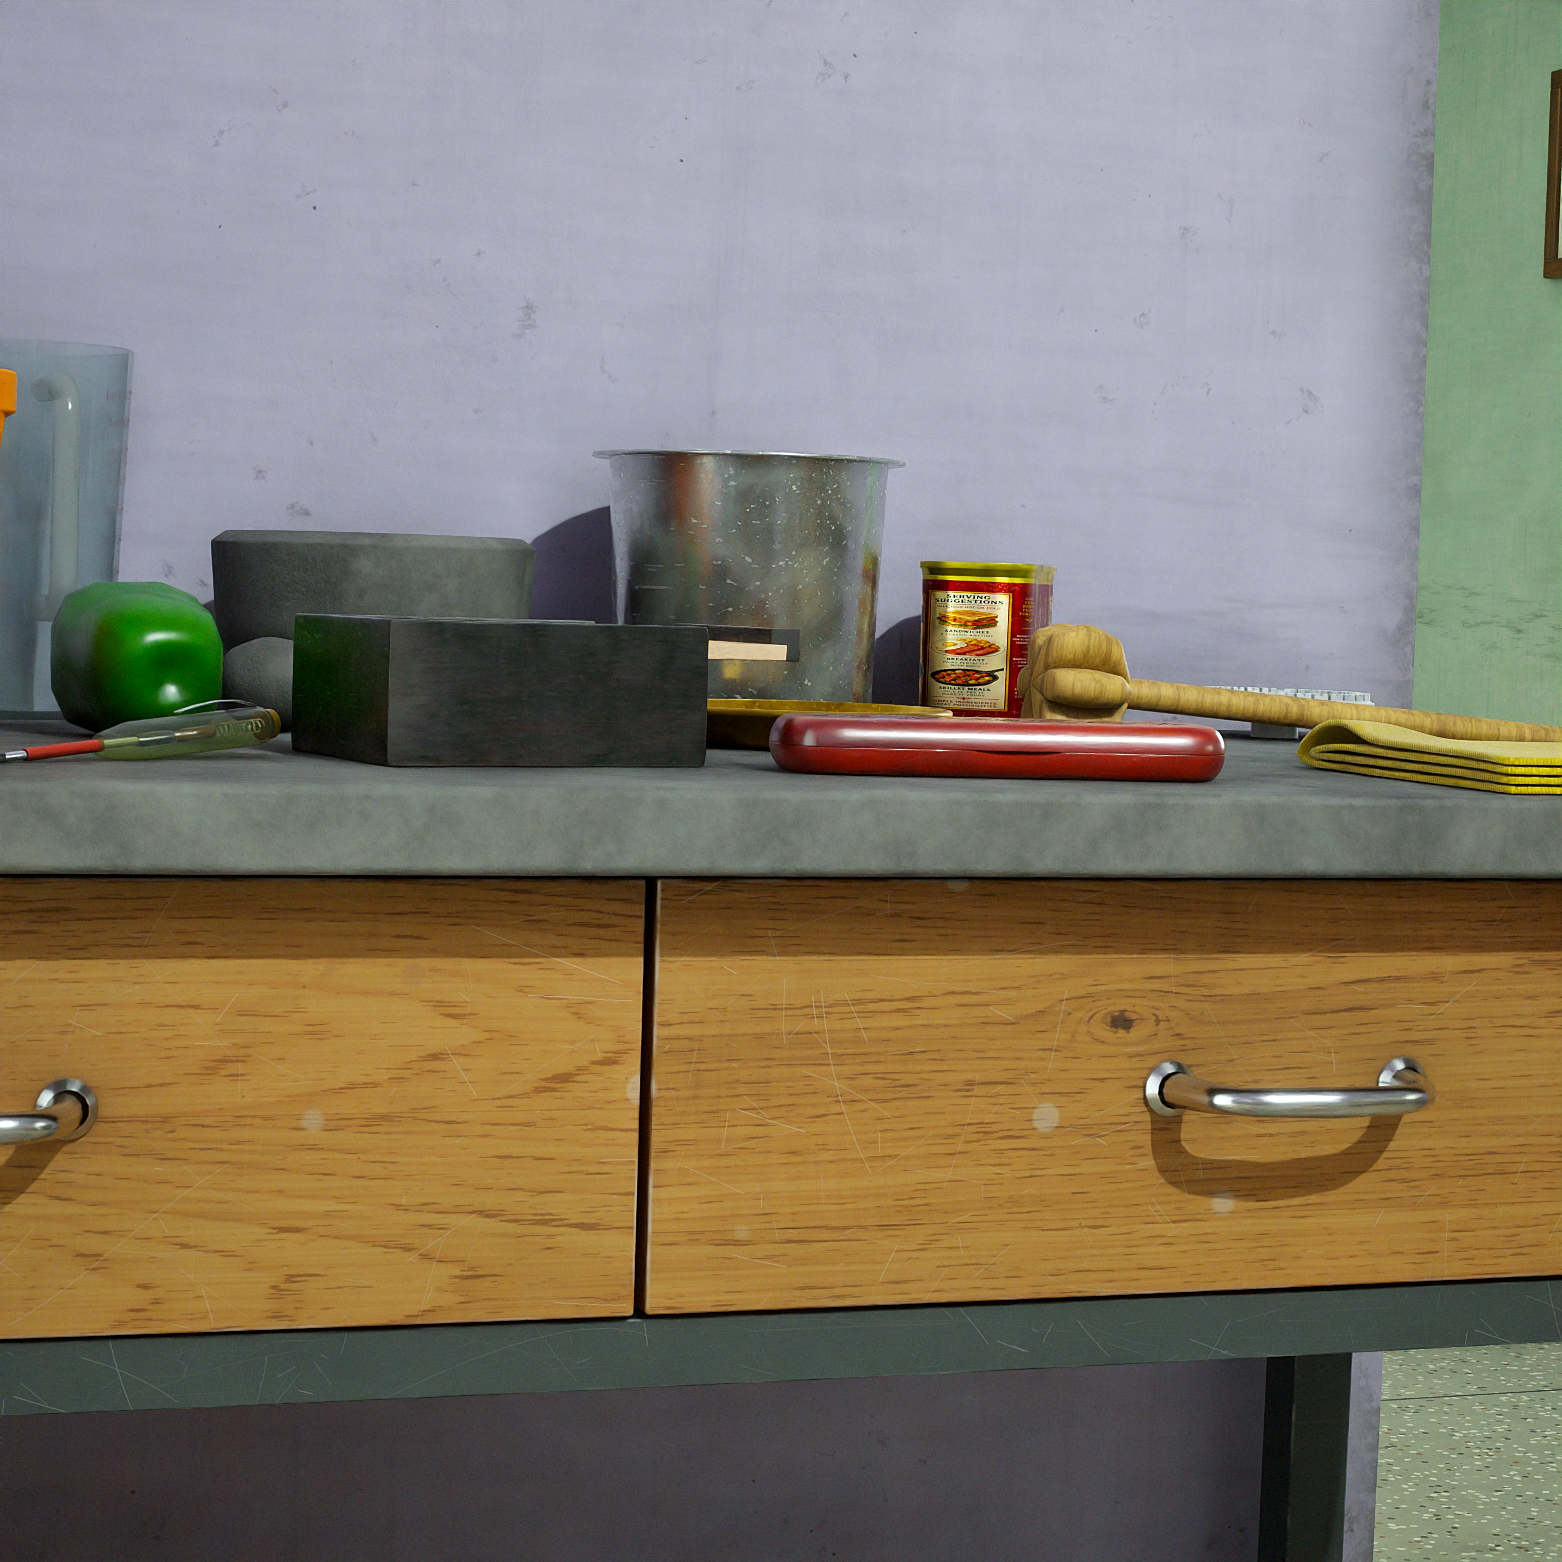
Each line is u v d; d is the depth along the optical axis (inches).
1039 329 67.70
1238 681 69.64
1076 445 68.14
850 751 47.05
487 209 63.91
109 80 61.49
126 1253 42.88
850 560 60.14
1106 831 45.13
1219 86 68.62
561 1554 66.28
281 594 57.04
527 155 64.08
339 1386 44.06
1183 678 69.24
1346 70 69.49
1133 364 68.42
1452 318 263.61
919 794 44.27
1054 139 67.52
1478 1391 143.57
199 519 62.59
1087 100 67.70
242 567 57.53
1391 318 70.19
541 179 64.20
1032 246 67.52
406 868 42.12
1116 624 68.67
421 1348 44.38
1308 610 70.04
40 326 61.41
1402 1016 48.56
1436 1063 48.79
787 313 65.95
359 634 46.79
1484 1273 49.30
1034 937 46.61
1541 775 48.51
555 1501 66.16
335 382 63.22
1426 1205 48.91
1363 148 69.73
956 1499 68.95
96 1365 43.01
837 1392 67.92
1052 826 44.87
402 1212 44.01
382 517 63.69
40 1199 42.48
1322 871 46.23
